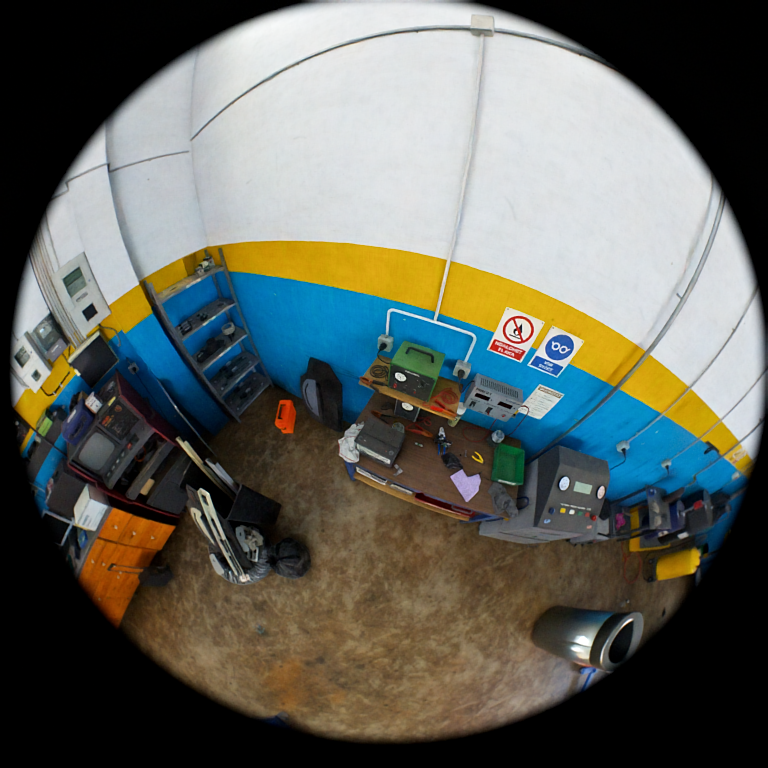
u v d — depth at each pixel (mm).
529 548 1271
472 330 948
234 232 1083
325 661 503
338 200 750
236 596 779
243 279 1396
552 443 1119
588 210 380
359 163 598
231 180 775
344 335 1346
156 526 769
